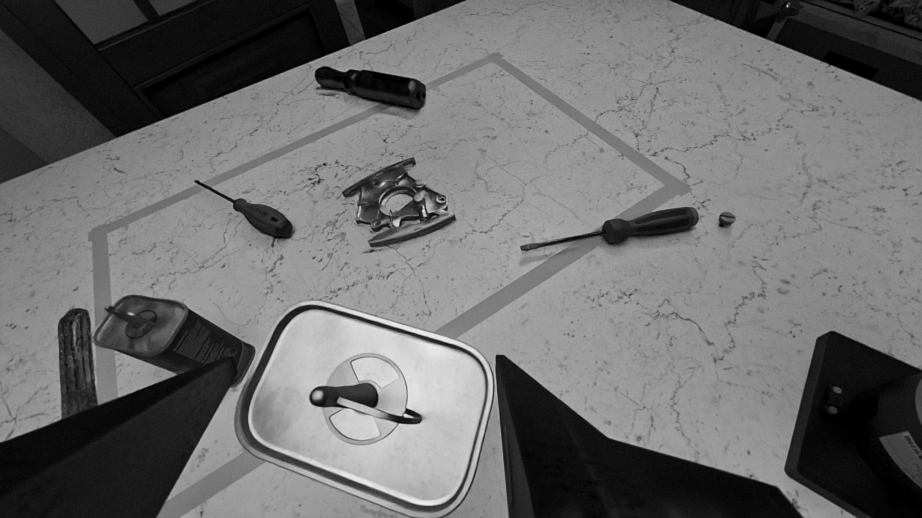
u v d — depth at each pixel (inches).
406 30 30.25
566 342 14.72
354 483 4.01
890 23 42.88
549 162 20.35
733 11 51.34
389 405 4.30
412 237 18.16
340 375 4.47
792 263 15.67
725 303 14.98
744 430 12.48
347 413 4.33
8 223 21.80
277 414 4.39
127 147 24.90
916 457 9.79
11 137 37.94
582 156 20.36
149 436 3.15
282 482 12.93
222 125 25.27
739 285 15.35
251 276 17.99
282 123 24.74
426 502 3.94
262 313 16.78
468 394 4.31
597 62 25.18
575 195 18.87
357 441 4.19
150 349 11.72
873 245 15.77
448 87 25.22
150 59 33.75
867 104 20.49
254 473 13.18
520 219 18.35
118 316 11.51
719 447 12.28
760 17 55.49
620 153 20.21
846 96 21.00
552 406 3.11
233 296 17.44
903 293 14.52
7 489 2.20
